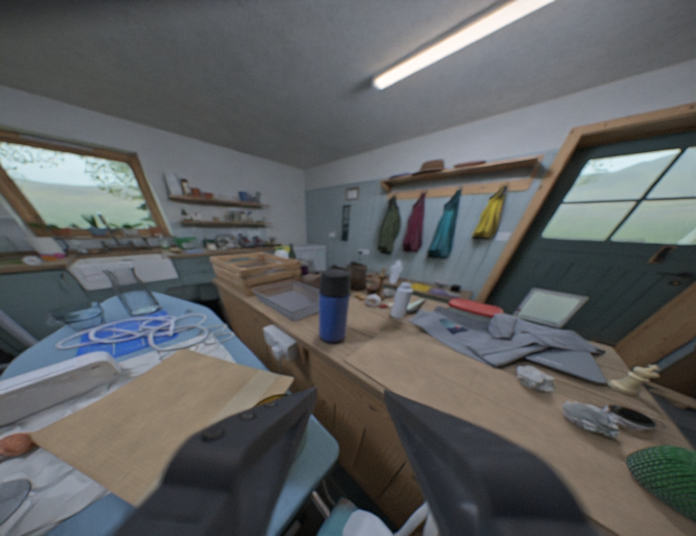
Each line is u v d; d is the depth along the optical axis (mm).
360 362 423
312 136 1753
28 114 1261
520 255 1730
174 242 2081
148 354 416
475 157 1519
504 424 296
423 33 800
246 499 60
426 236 1998
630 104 1029
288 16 746
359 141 1835
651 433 287
